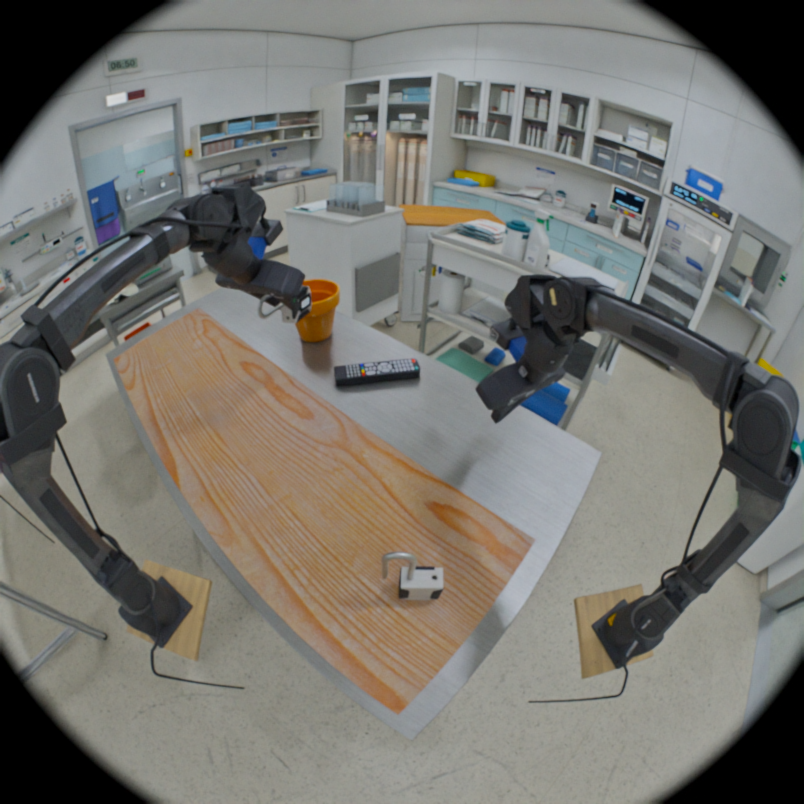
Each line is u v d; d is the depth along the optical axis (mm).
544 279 455
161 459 599
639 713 788
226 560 479
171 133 3547
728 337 2294
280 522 539
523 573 496
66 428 1693
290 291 476
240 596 1199
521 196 2895
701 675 829
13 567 902
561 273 1338
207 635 1043
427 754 785
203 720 761
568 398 1903
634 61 1390
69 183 1550
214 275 3348
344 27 2153
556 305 386
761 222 1490
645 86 1500
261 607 434
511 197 2749
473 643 416
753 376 178
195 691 846
